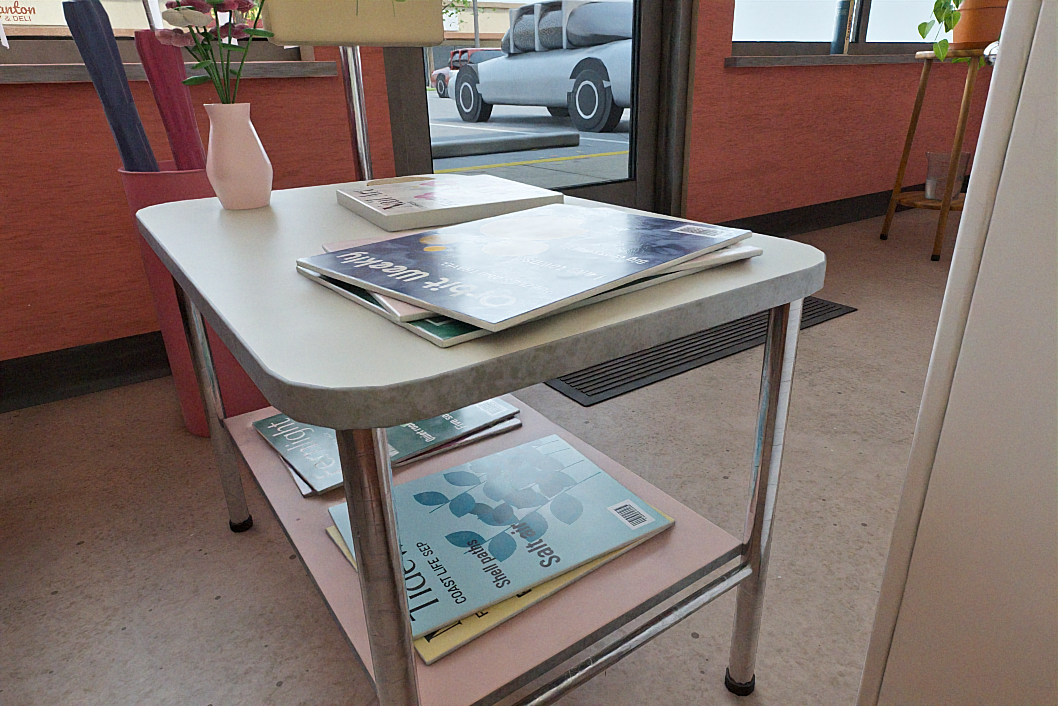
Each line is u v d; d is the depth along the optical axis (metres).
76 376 1.357
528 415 0.863
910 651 0.410
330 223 0.658
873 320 1.653
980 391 0.340
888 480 1.012
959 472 0.359
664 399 1.281
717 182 2.223
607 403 1.272
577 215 0.588
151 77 0.946
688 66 2.034
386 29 1.062
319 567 0.603
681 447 1.116
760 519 0.591
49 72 1.153
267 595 0.818
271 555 0.887
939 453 0.366
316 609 0.794
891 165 2.763
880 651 0.428
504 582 0.565
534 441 0.782
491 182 0.778
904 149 2.285
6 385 1.296
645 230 0.525
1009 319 0.321
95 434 1.208
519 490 0.690
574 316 0.387
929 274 2.004
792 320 0.519
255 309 0.414
